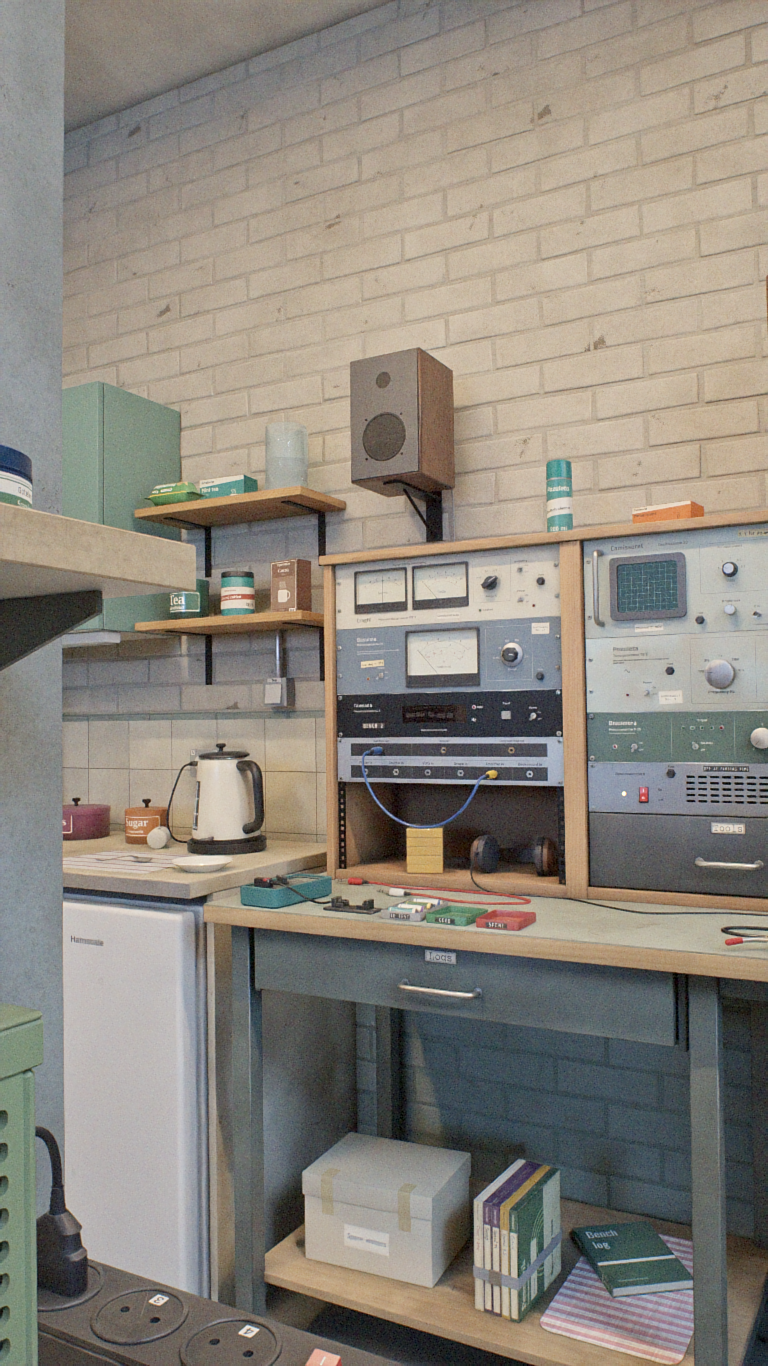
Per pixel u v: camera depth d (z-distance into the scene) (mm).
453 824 2218
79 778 2808
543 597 1857
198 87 2676
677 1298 1699
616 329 2111
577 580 1812
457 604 1939
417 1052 2291
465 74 2295
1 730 624
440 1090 2262
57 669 665
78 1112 1983
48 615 537
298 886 1788
